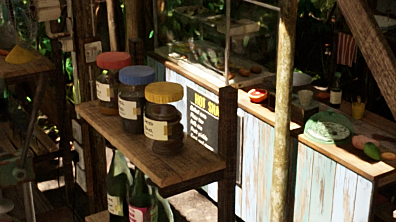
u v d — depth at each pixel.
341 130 2.962
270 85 3.747
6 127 2.548
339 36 5.312
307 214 3.150
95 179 2.266
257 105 3.441
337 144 2.964
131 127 1.427
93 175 2.260
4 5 1.898
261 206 3.515
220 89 1.281
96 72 2.119
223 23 3.753
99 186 2.281
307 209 3.142
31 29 1.855
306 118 3.154
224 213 1.379
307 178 3.087
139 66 1.449
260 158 3.420
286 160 3.093
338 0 1.068
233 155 1.329
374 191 2.759
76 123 2.174
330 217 2.994
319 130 3.087
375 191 2.763
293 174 3.183
